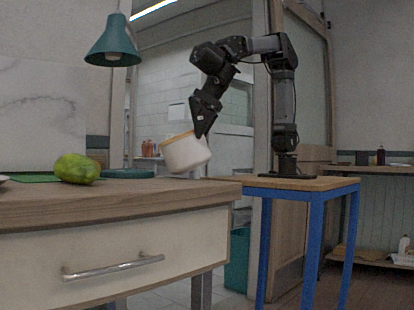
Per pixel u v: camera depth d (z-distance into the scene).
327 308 1.821
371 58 2.537
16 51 0.895
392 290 1.928
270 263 1.985
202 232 0.708
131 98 0.905
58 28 1.001
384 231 2.465
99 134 1.154
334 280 2.294
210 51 0.775
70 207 0.450
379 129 2.521
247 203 4.577
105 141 1.165
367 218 2.585
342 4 2.682
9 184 0.556
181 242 0.662
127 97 6.586
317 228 0.764
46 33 0.969
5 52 0.866
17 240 0.413
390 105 2.441
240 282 2.181
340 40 2.735
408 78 2.306
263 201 1.298
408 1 2.209
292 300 2.002
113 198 0.507
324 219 2.310
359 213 2.640
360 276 2.309
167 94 4.329
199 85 3.933
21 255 0.416
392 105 2.428
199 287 0.779
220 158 4.144
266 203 1.288
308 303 0.768
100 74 1.145
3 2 0.831
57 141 0.840
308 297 0.769
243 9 3.487
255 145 2.052
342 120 2.765
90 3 1.085
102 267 0.480
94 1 1.097
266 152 1.998
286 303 1.962
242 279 2.169
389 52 2.410
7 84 0.727
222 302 2.027
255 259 2.039
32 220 0.405
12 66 0.735
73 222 0.458
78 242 0.490
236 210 2.555
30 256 0.427
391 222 2.424
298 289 2.185
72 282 0.478
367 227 2.580
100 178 0.762
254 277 2.040
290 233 2.144
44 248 0.445
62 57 1.025
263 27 1.993
